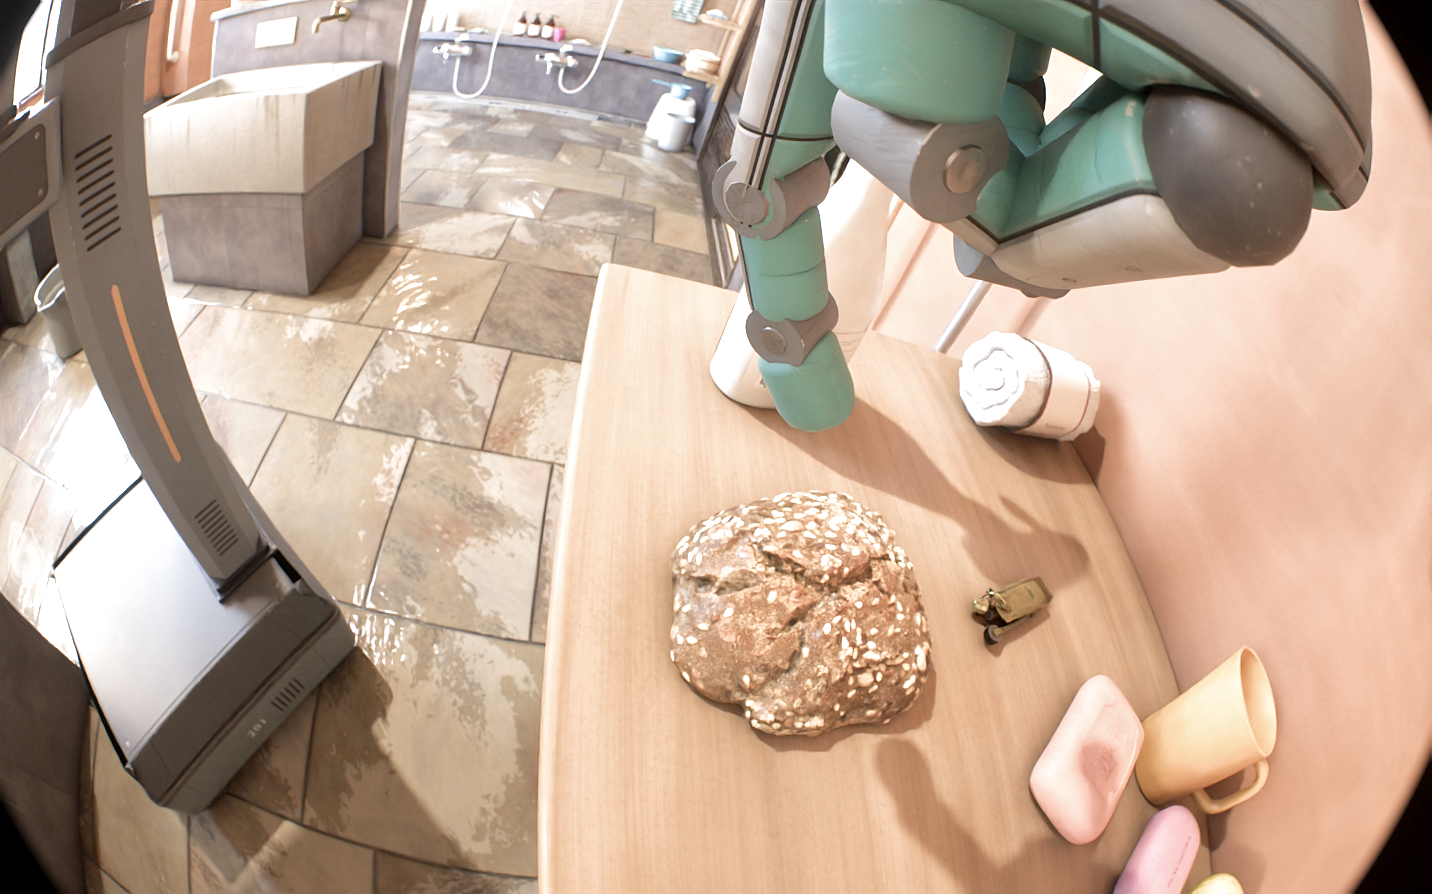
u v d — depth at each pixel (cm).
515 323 148.7
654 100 330.0
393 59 114.1
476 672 82.5
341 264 143.6
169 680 37.7
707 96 323.9
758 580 19.1
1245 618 21.6
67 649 36.6
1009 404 34.4
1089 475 40.5
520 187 212.7
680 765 16.6
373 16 101.0
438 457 110.2
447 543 97.6
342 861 48.8
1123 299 38.4
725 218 10.5
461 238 171.9
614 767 15.8
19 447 46.0
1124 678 24.8
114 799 26.2
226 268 114.6
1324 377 16.9
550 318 155.0
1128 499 36.1
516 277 164.4
